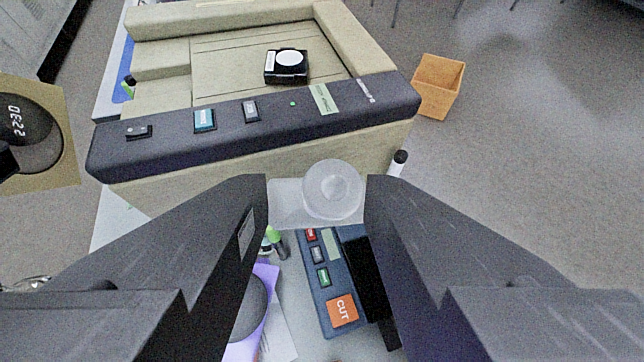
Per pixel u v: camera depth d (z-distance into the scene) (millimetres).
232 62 374
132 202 273
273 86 342
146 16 384
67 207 1443
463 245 64
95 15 2792
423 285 52
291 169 316
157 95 355
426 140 1795
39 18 2022
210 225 70
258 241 96
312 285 337
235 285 69
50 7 2182
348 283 339
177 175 261
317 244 369
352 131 297
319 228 383
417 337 55
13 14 1797
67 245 1318
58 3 2296
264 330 350
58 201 1464
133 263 56
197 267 54
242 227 74
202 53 386
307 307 368
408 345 60
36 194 1488
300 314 363
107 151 231
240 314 304
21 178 228
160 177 257
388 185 99
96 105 611
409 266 60
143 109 311
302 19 446
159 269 54
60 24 2256
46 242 1325
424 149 1746
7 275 1228
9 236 1340
